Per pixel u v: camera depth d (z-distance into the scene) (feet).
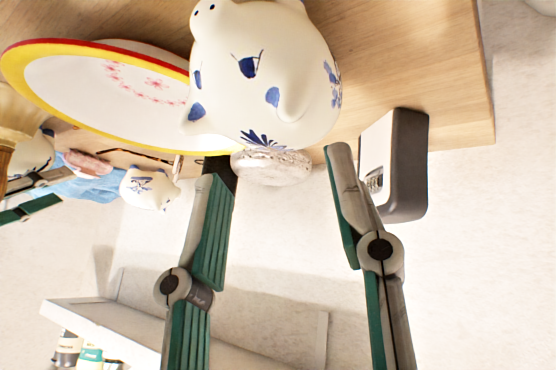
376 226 0.405
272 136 0.643
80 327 2.106
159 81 1.038
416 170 1.029
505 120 1.301
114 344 1.816
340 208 0.416
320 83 0.587
